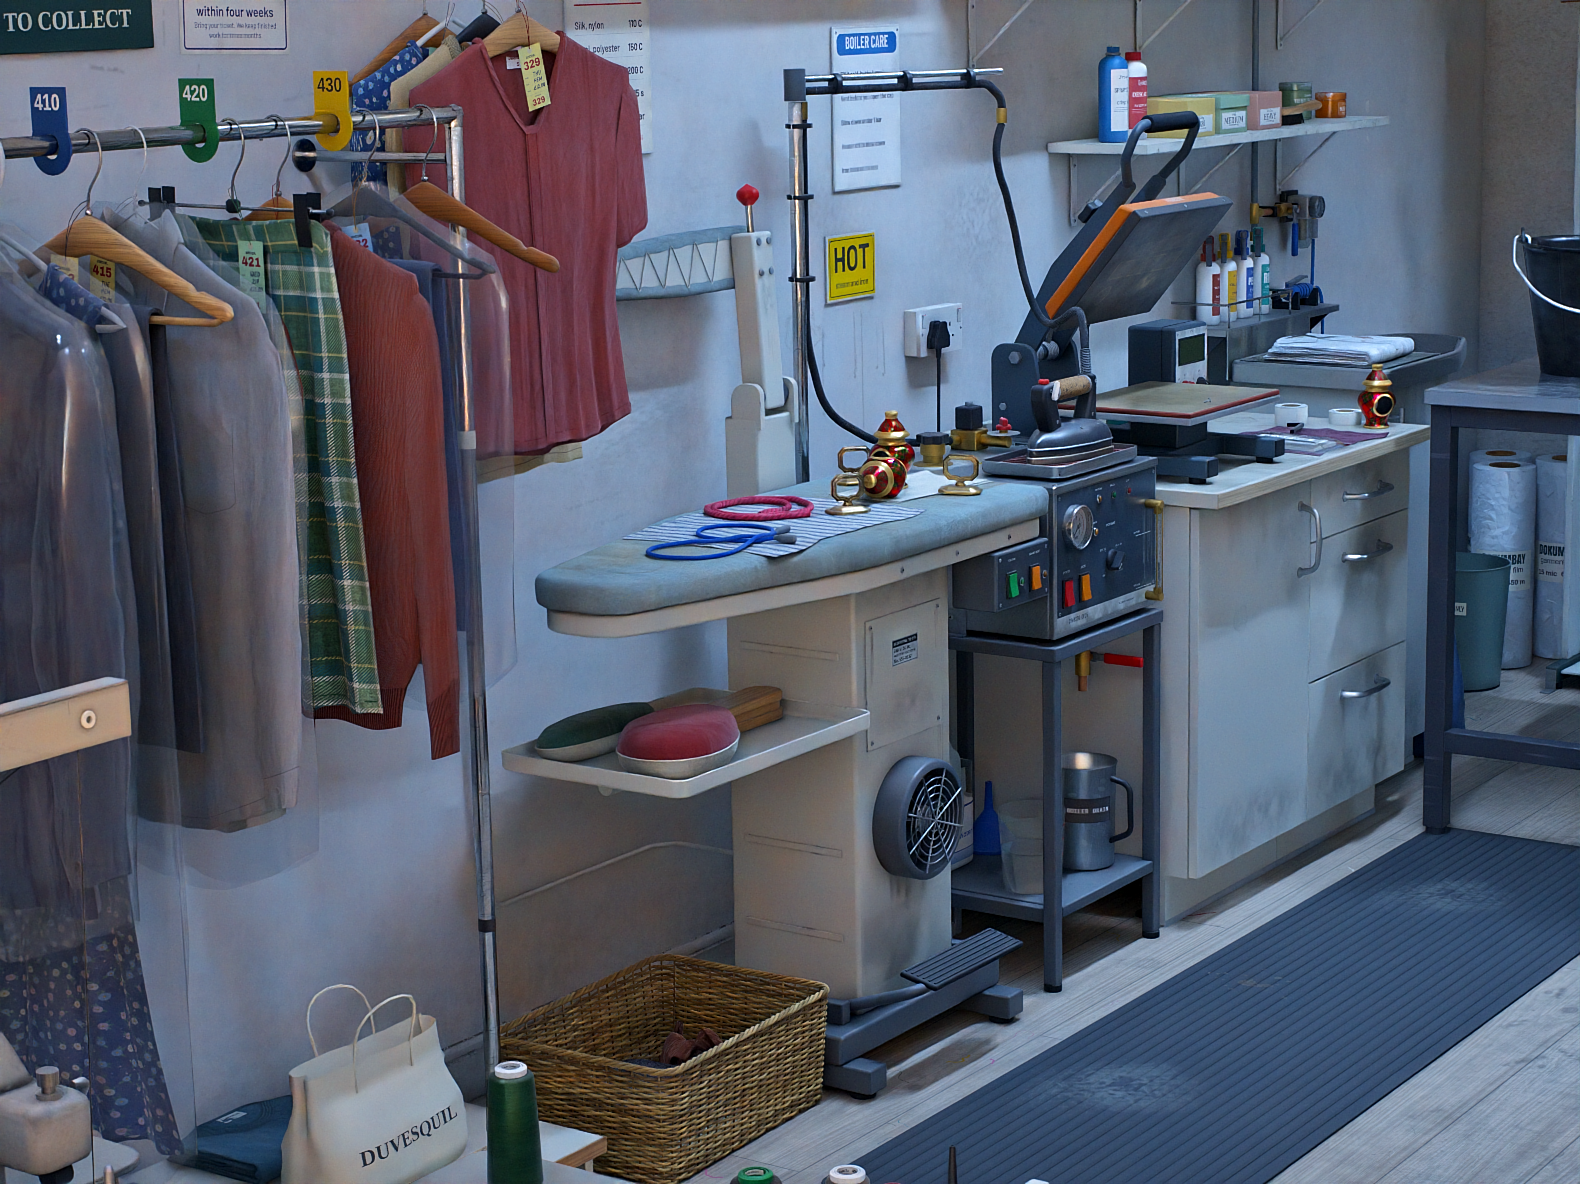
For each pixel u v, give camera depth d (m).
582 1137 4.349
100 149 3.658
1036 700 5.758
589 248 4.566
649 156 5.031
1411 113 7.475
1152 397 5.718
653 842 5.221
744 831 5.002
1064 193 6.142
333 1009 4.601
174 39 4.153
